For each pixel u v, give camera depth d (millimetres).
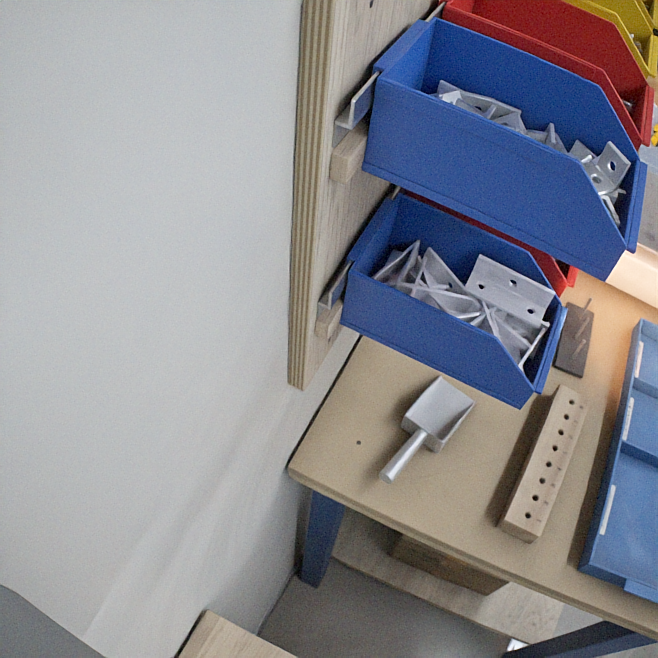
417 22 392
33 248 191
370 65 369
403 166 389
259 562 938
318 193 390
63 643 197
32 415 227
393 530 1429
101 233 225
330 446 789
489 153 349
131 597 426
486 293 543
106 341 262
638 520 746
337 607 1499
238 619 1002
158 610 510
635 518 748
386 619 1488
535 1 467
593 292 969
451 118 342
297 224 422
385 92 350
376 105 362
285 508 945
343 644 1444
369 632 1466
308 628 1462
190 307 331
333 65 314
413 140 369
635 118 470
